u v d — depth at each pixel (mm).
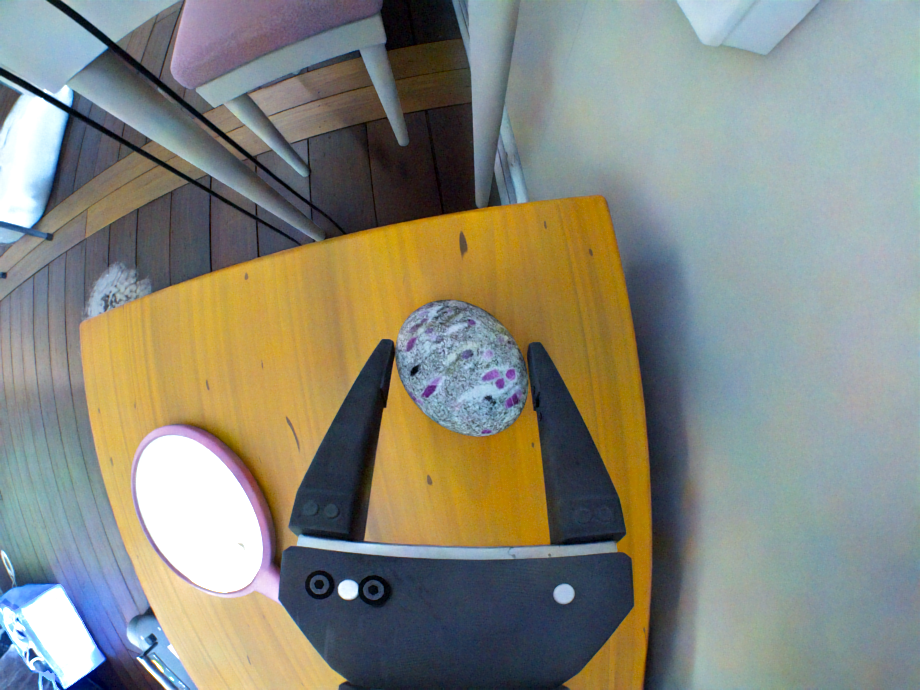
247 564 175
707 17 75
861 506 77
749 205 127
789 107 85
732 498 166
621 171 244
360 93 748
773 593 121
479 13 235
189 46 301
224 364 185
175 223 760
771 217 115
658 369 250
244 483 173
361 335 183
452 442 182
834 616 77
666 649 239
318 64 750
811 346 106
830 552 89
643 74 172
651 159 198
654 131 185
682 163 168
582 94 267
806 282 104
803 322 109
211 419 185
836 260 86
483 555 98
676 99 152
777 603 116
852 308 83
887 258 64
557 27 264
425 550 99
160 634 438
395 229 183
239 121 755
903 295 60
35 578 796
